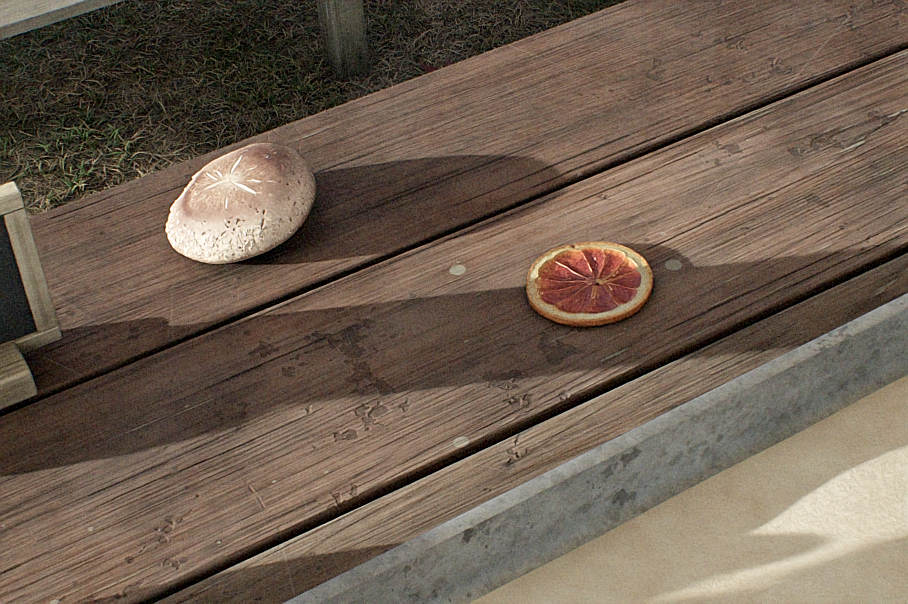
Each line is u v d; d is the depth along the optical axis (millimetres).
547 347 704
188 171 827
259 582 613
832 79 854
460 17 2691
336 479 651
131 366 713
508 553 602
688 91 854
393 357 706
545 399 679
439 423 672
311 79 2565
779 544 604
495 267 750
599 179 798
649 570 596
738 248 749
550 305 719
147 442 675
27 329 707
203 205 762
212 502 646
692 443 630
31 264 676
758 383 636
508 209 790
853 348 657
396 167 818
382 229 778
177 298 748
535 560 606
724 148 812
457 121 847
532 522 602
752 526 612
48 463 669
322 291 744
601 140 825
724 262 742
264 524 635
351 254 765
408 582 582
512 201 790
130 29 2732
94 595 613
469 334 714
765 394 640
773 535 608
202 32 2711
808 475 628
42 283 688
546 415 676
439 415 676
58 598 613
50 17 2314
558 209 781
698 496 624
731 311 715
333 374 700
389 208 791
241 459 663
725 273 736
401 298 737
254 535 631
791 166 796
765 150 808
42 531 640
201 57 2655
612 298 721
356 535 628
